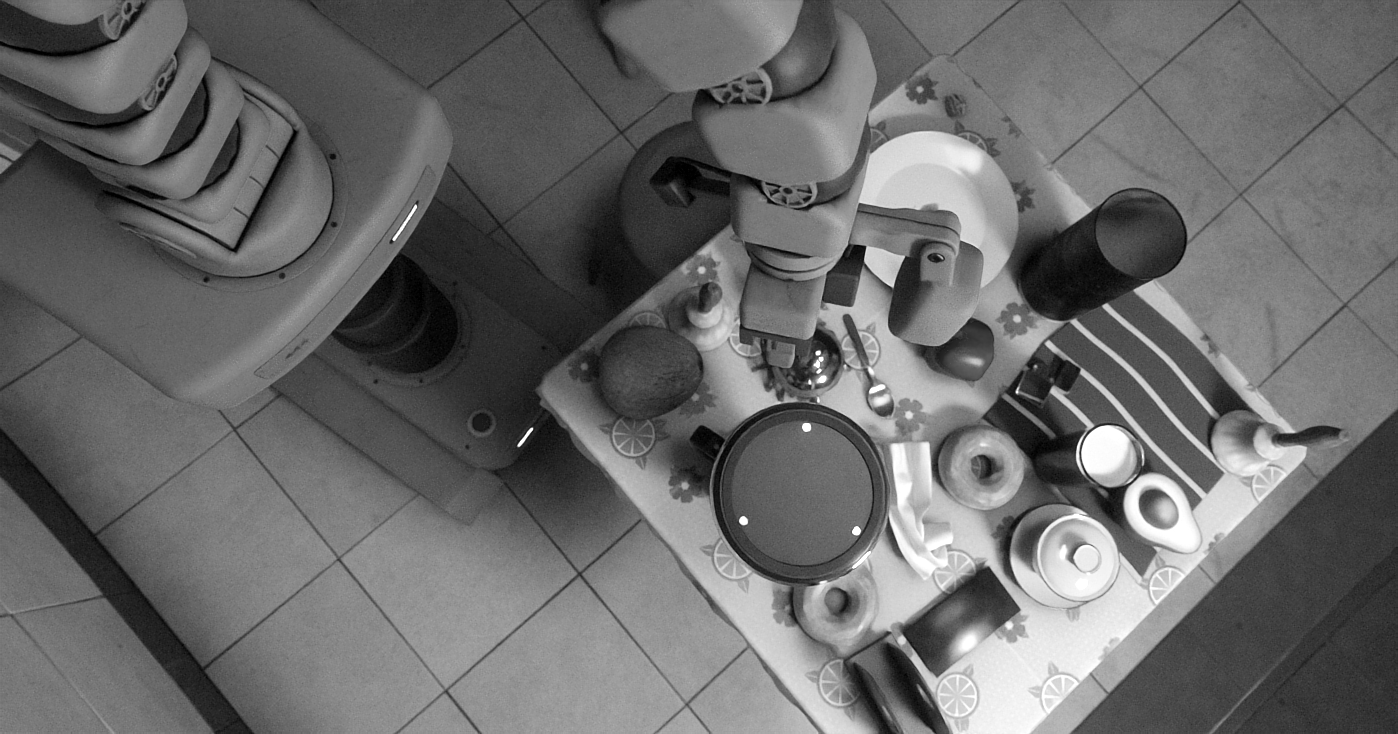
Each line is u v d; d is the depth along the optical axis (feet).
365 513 5.801
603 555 5.883
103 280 2.733
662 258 4.707
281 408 5.861
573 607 5.815
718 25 1.243
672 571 5.903
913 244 1.723
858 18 6.629
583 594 5.833
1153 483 3.545
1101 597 3.622
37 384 5.763
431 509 5.839
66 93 1.689
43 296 2.716
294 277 2.779
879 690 3.221
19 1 1.500
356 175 2.846
